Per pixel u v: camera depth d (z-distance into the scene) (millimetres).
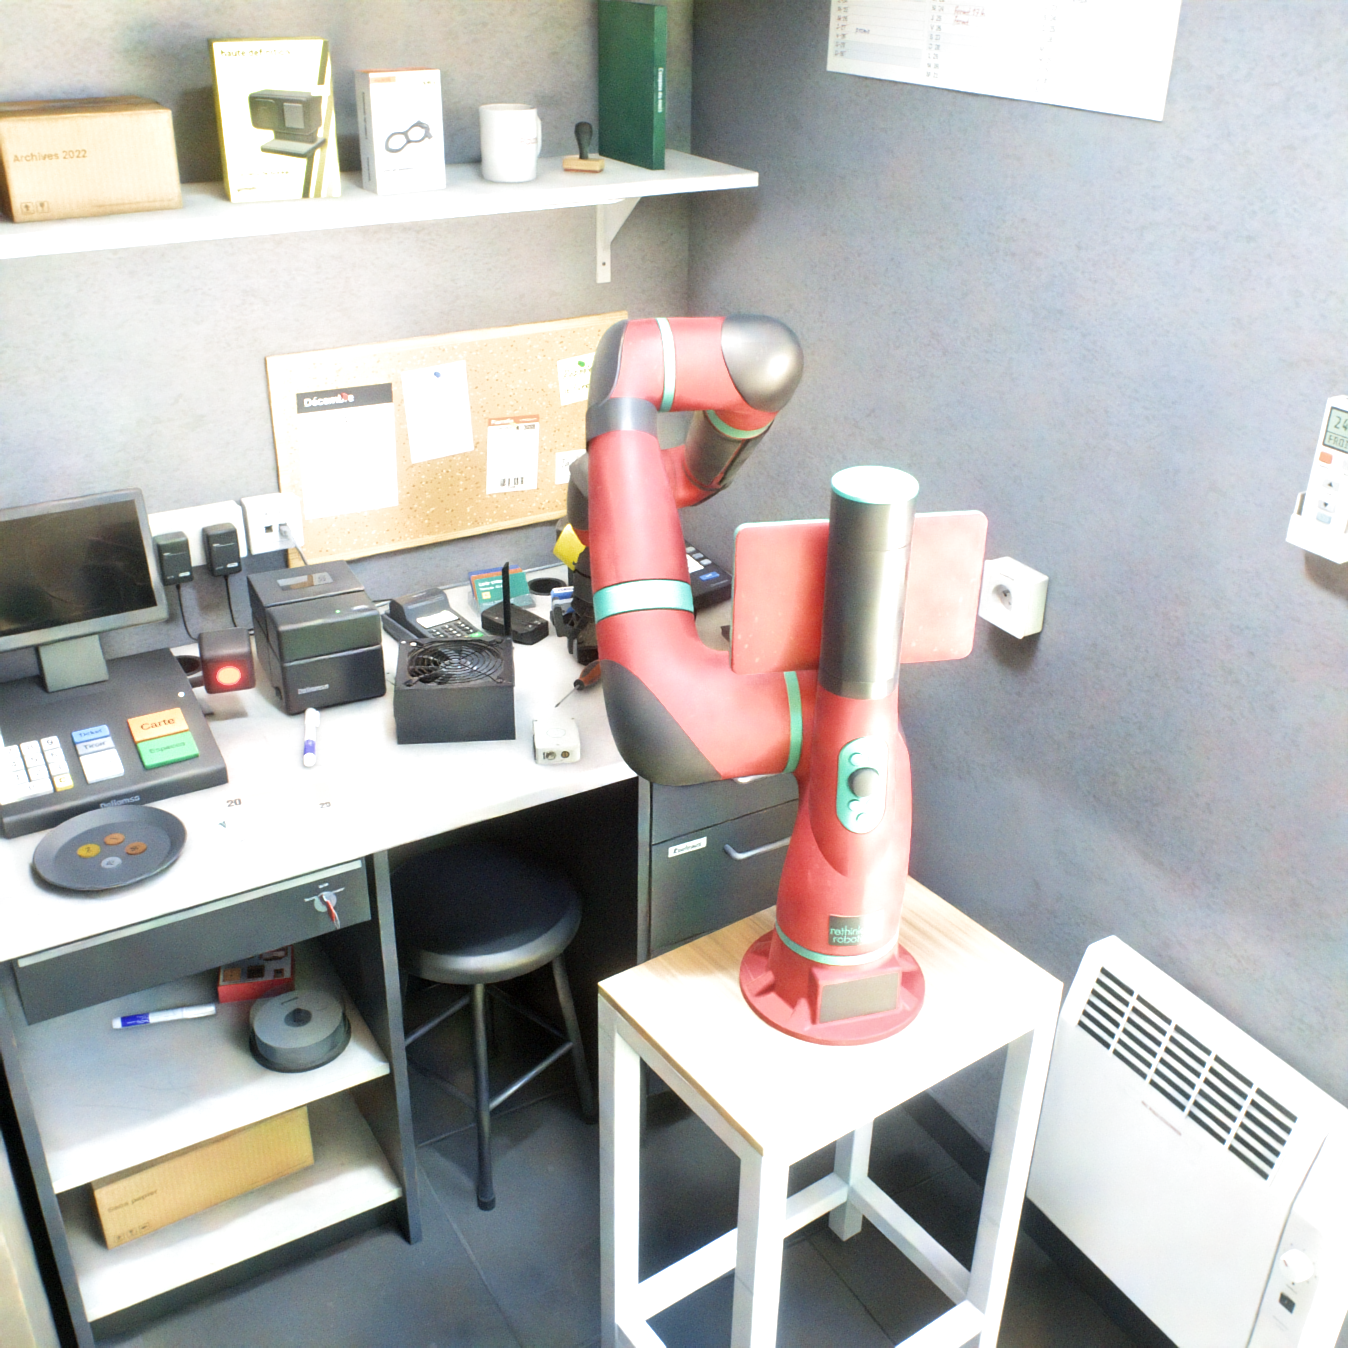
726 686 1501
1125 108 1566
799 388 2221
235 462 2169
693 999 1627
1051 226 1701
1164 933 1800
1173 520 1641
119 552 1923
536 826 2378
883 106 1910
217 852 1739
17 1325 961
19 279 1917
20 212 1712
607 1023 1658
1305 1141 1578
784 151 2119
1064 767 1892
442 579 2432
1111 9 1553
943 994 1641
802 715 1504
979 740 2032
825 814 1505
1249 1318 1683
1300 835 1584
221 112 1800
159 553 2093
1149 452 1649
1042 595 1842
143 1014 2054
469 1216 2196
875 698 1440
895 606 1402
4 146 1675
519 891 2160
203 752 1873
